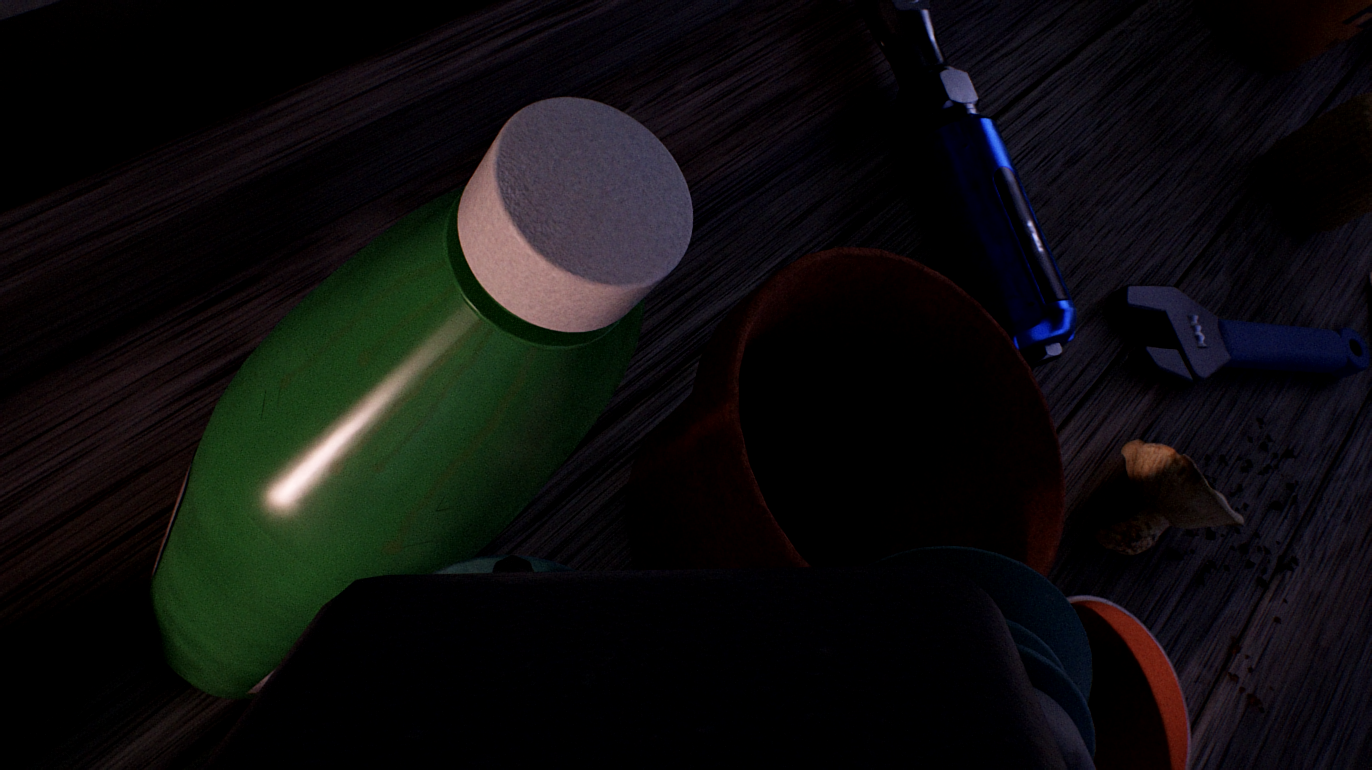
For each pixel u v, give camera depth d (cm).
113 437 33.9
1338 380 67.4
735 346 32.4
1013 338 50.4
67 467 33.0
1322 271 70.9
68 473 32.9
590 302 16.8
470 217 17.0
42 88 32.8
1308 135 68.7
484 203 16.5
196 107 41.1
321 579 20.0
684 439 36.4
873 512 43.0
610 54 45.4
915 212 54.6
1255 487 59.8
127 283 31.9
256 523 19.7
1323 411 65.4
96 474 33.3
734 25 53.2
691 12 48.3
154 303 34.7
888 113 56.3
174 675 32.4
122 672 31.8
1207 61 73.4
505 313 18.0
